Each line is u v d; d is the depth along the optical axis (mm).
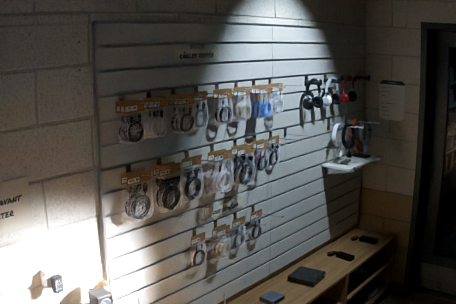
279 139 3115
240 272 3003
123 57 2147
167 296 2563
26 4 1775
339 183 3829
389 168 3961
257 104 2902
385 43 3792
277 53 2983
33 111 1879
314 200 3545
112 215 2224
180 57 2395
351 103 3781
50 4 1854
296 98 3198
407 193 3896
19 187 1867
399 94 3797
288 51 3066
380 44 3820
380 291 3971
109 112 2135
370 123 3999
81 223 2124
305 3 3181
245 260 3024
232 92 2723
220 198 2790
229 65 2675
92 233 2176
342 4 3549
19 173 1867
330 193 3712
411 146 3811
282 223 3273
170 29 2326
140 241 2369
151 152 2349
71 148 2039
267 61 2941
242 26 2710
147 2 2224
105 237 2204
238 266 2979
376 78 3896
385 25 3762
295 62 3138
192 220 2623
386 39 3780
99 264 2227
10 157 1828
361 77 3749
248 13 2766
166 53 2330
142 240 2378
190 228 2640
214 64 2588
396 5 3670
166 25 2303
